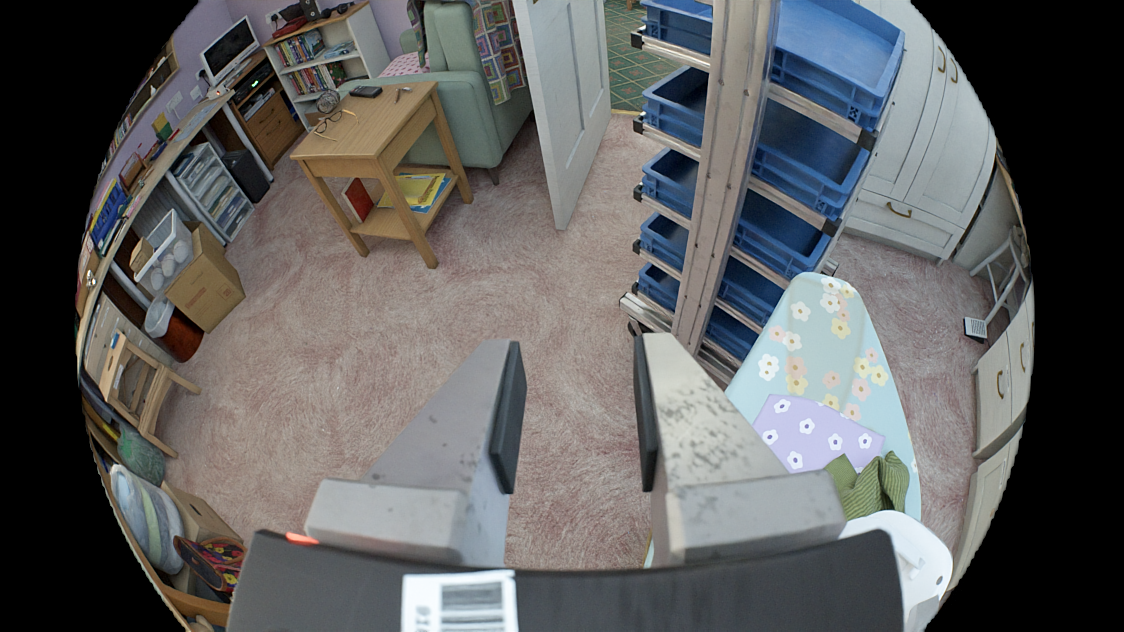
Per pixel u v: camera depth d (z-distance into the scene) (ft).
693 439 0.235
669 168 3.120
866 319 1.594
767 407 1.485
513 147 6.922
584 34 4.925
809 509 0.171
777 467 0.208
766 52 1.469
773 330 1.635
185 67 5.460
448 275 5.711
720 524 0.175
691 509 0.183
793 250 2.413
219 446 4.814
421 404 4.832
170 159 4.909
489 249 5.844
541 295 5.367
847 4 2.149
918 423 3.848
